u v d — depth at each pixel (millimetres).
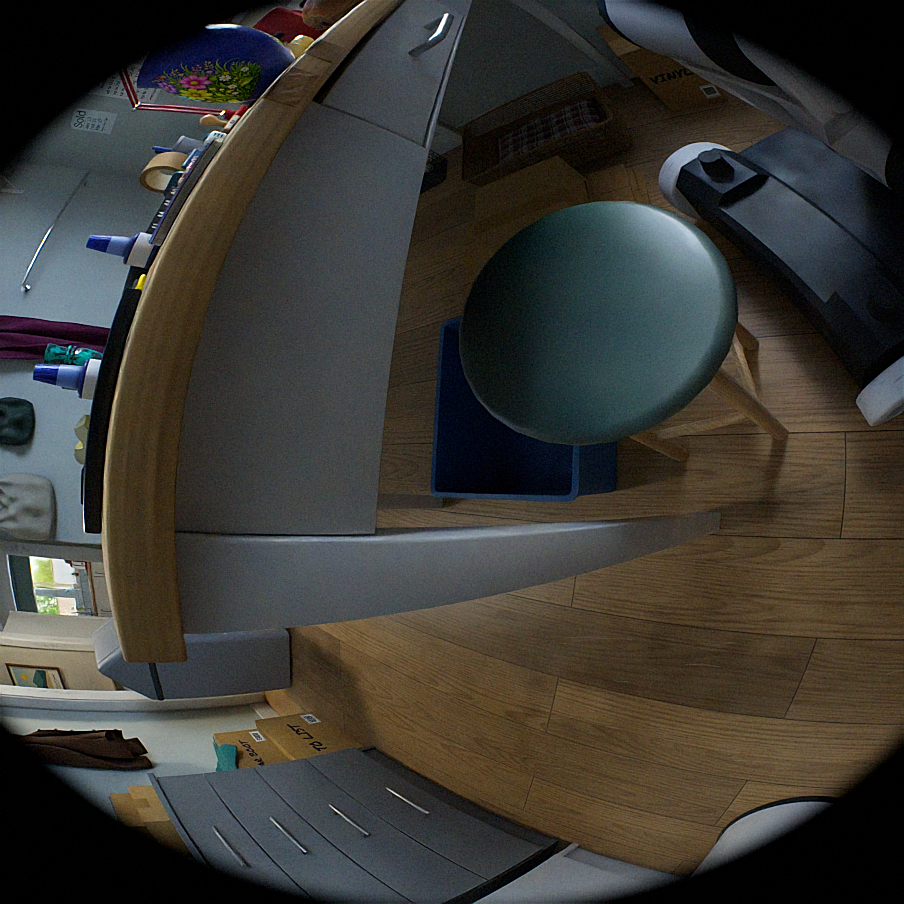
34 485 1045
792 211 413
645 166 781
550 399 372
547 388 376
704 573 654
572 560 330
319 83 163
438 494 878
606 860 523
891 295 293
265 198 176
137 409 130
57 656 1814
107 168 1068
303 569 185
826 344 540
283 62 196
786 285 478
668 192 602
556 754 750
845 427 514
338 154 202
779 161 424
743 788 442
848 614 453
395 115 228
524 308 405
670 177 565
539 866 509
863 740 328
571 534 329
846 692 401
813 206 387
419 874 482
